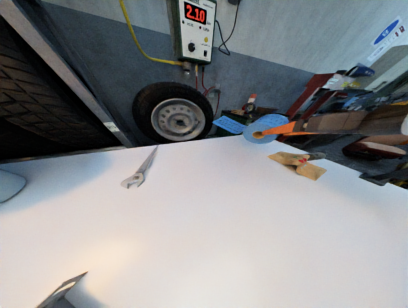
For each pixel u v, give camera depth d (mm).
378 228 229
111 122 456
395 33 1152
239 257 175
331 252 188
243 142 587
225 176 341
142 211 229
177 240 189
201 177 330
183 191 281
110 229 197
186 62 653
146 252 173
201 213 233
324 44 954
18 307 125
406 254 192
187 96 594
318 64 1116
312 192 305
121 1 342
